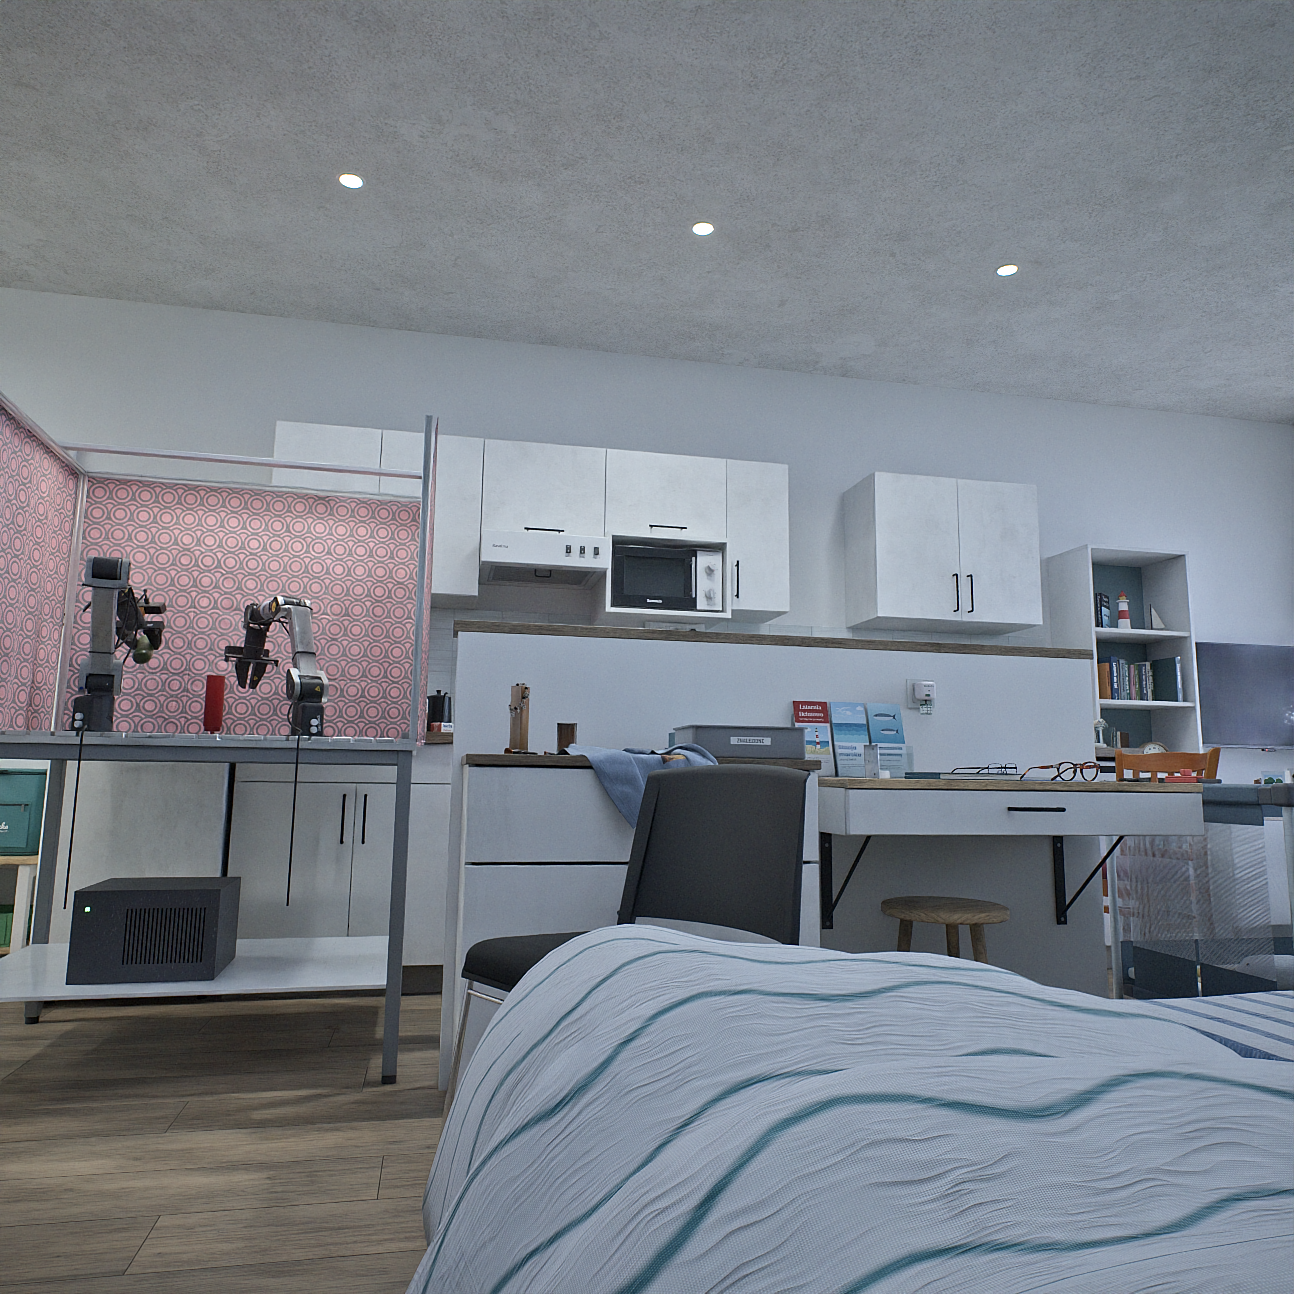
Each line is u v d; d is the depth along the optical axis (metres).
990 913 2.249
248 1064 2.448
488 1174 0.533
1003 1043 0.555
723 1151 0.392
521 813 1.994
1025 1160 0.371
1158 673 4.479
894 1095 0.401
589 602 4.142
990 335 4.108
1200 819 2.328
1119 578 4.711
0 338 3.792
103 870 3.051
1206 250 3.428
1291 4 2.341
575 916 1.988
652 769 2.048
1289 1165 0.385
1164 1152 0.383
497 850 1.974
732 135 2.850
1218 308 3.845
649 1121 0.508
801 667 2.608
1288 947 2.867
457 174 3.055
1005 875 2.648
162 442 3.865
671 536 3.840
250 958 2.663
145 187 3.148
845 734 2.569
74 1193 1.695
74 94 2.717
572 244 3.450
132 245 3.500
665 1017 0.564
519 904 1.968
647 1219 0.379
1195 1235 0.335
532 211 3.251
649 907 1.816
